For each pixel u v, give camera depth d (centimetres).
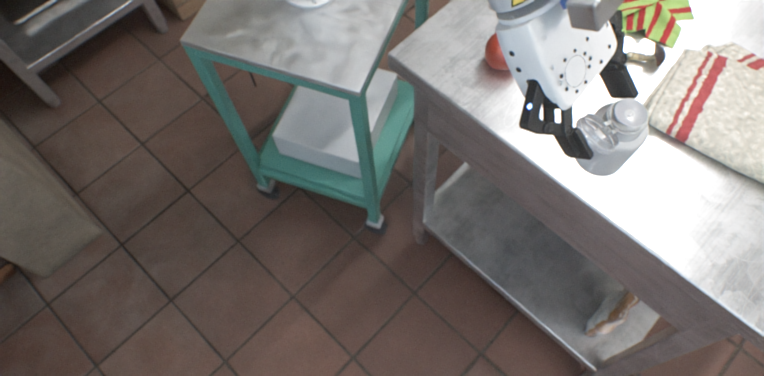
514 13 50.3
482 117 88.4
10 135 177.3
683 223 80.1
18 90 200.4
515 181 99.4
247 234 175.1
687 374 154.6
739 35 94.7
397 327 161.4
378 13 114.9
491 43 88.6
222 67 203.3
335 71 108.6
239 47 111.6
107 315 164.5
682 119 84.5
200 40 112.5
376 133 159.3
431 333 160.5
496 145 89.0
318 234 174.4
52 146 190.0
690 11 96.9
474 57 93.6
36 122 194.3
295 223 176.1
